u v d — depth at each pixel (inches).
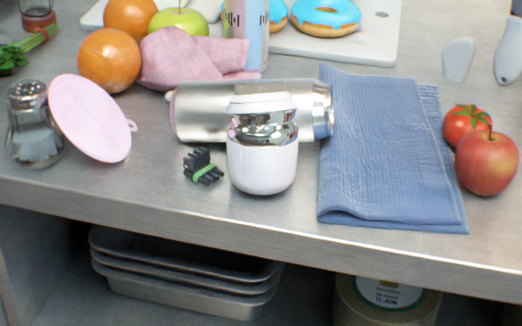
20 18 41.10
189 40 33.50
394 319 36.12
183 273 37.43
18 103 27.30
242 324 39.17
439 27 42.05
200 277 37.24
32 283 37.95
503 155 27.02
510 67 35.44
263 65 35.99
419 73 37.11
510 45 34.96
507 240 26.41
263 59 35.78
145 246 41.47
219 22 40.21
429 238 26.39
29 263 37.27
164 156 30.11
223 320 39.36
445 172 29.51
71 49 37.96
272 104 26.12
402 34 40.98
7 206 34.09
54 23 39.99
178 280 38.09
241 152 26.63
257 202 27.81
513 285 25.34
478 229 26.90
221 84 29.56
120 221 28.27
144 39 33.75
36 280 38.38
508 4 45.68
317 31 38.50
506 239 26.46
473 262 25.37
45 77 35.36
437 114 33.54
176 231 27.82
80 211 28.53
